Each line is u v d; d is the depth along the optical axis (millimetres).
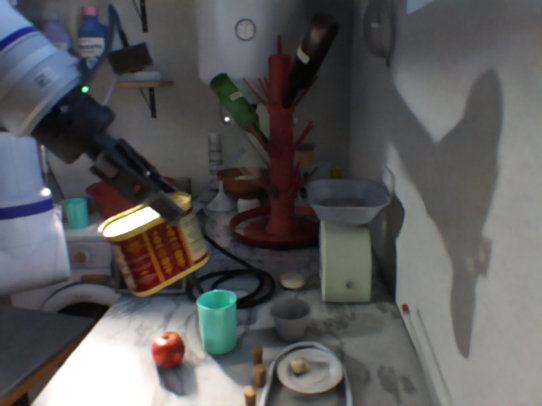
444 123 682
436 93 722
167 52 1940
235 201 1843
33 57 425
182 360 841
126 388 771
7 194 961
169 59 1947
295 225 1463
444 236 684
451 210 651
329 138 2002
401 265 976
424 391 750
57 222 1042
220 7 1485
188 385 775
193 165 2071
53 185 2134
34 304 1670
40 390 1772
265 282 1136
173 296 1078
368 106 1438
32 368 962
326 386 742
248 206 1664
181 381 785
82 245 1590
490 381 525
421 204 811
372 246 1367
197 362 835
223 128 2016
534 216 422
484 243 536
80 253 1576
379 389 756
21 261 974
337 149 2014
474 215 566
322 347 856
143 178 471
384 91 1165
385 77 1152
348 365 817
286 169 1403
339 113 1970
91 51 1810
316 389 736
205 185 2094
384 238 1170
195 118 2011
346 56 1904
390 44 1026
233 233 1420
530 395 437
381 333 912
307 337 903
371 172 1377
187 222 512
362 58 1580
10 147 957
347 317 971
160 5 1890
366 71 1484
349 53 1900
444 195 682
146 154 2068
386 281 1133
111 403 739
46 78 428
